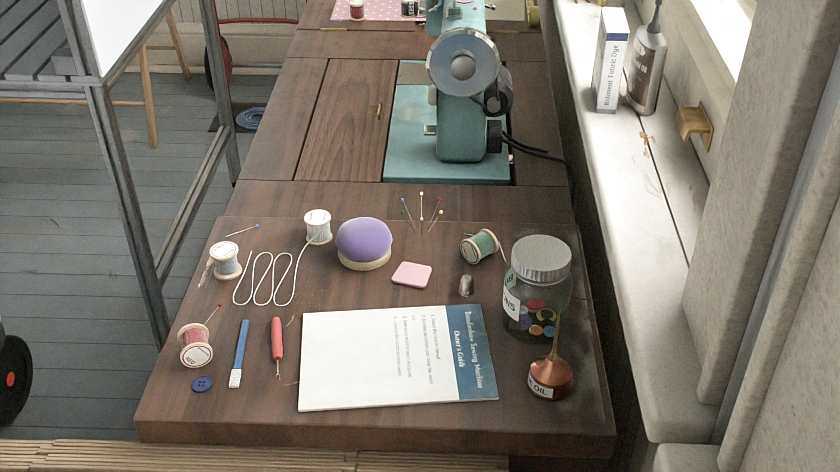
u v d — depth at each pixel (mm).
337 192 1155
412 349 881
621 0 1233
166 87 3008
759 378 505
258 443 828
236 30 3002
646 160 882
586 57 1081
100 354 1941
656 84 933
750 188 545
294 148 1249
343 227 997
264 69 3083
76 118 2828
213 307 941
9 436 1754
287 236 1046
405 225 1063
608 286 1121
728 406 577
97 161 2611
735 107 578
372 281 975
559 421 808
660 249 760
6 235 2308
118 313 2053
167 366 869
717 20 1189
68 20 1415
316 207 1127
